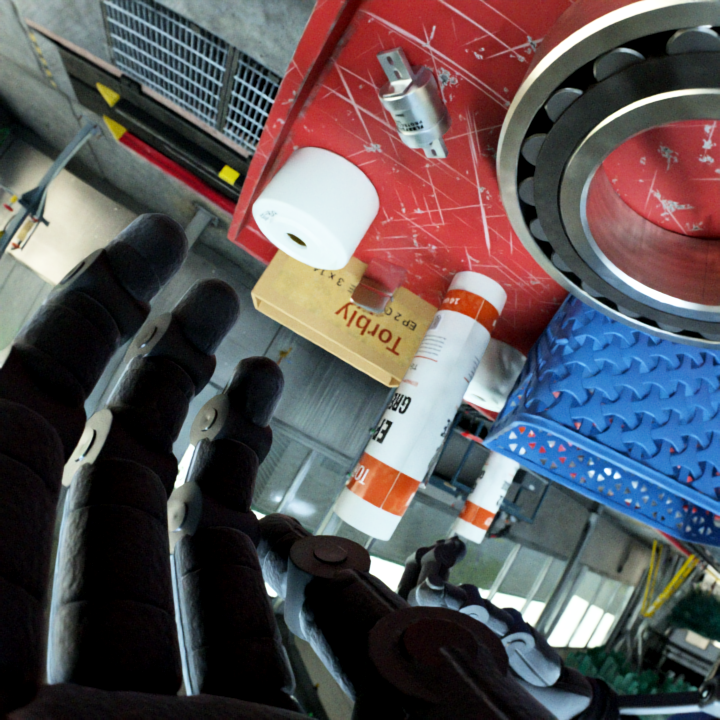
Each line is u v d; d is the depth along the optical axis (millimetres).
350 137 239
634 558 7625
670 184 137
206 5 913
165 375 76
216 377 3877
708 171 117
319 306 405
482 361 412
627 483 339
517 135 123
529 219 171
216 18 957
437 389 292
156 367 75
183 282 3728
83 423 53
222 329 90
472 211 247
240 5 878
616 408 200
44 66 1602
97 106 1817
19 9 1124
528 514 5724
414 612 57
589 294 184
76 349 53
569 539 6272
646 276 154
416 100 156
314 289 406
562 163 123
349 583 67
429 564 198
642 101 82
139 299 68
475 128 181
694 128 106
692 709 108
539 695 145
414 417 289
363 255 404
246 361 99
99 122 2090
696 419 184
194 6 929
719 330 138
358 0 130
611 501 338
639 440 190
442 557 200
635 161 140
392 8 135
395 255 367
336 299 409
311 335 473
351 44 165
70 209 3239
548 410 212
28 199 2000
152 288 69
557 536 6102
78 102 1858
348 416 4446
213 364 89
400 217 301
